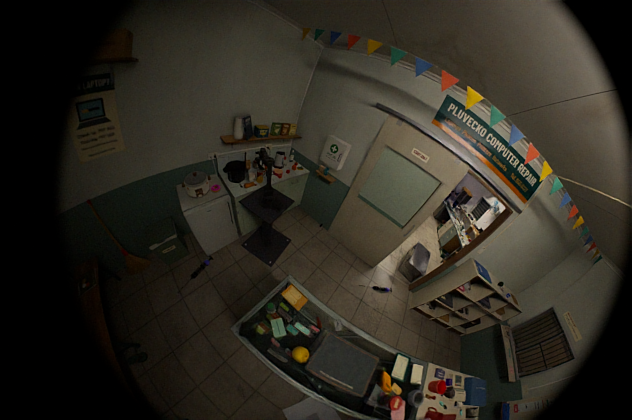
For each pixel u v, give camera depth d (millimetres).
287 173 1844
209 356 470
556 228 570
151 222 681
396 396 280
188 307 674
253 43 723
